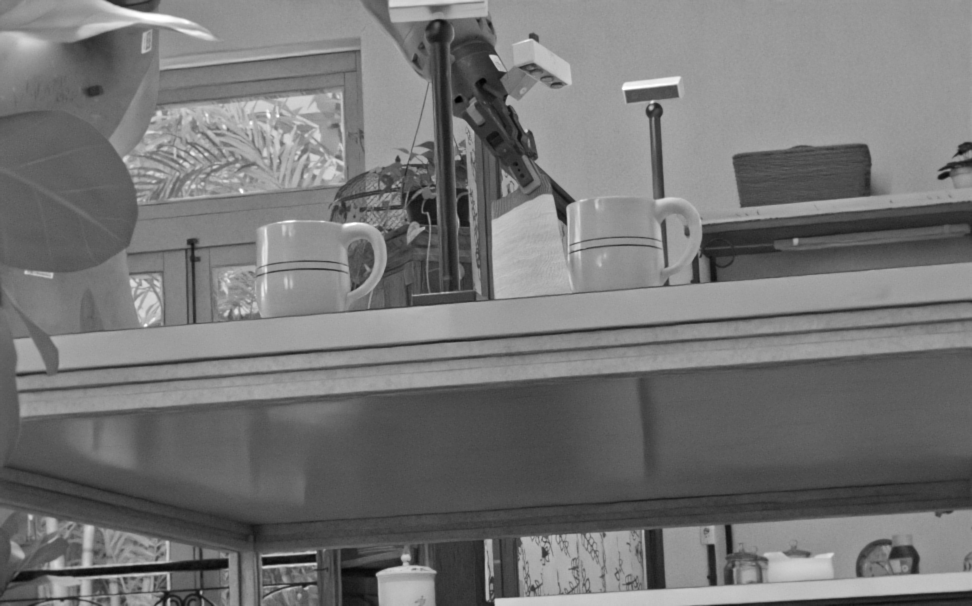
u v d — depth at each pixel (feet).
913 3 25.211
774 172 24.196
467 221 23.497
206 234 26.953
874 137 25.112
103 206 5.221
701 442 11.119
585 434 10.663
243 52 26.766
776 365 8.002
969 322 7.843
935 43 25.108
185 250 27.036
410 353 8.162
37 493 11.263
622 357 8.020
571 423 10.290
